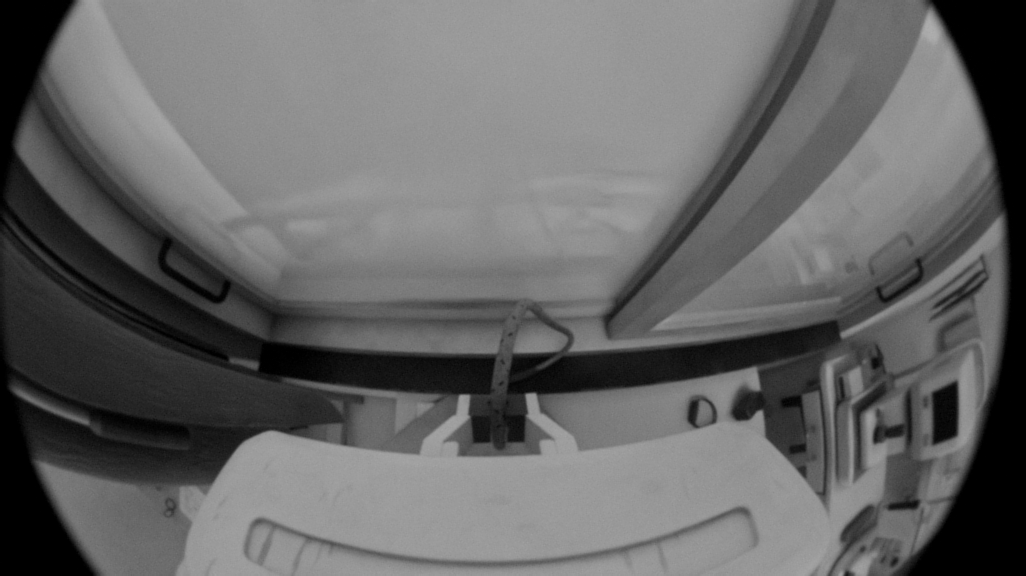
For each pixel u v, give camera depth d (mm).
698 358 359
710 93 102
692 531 51
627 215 191
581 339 352
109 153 77
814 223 131
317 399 330
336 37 82
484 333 359
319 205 175
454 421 113
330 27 78
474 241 221
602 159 147
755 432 76
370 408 1171
